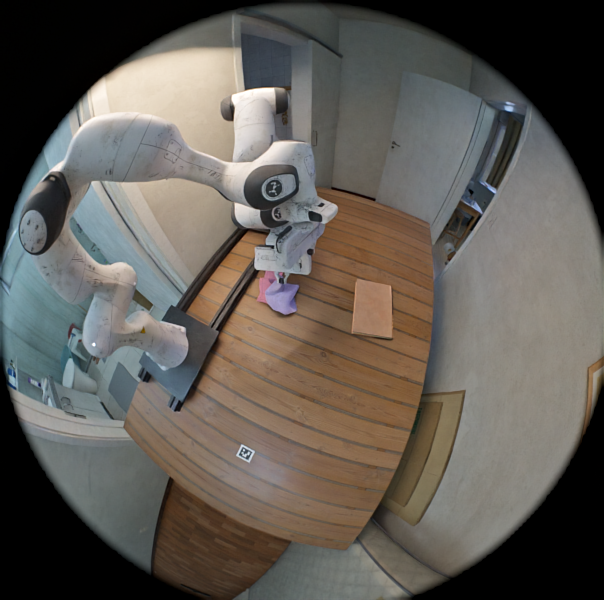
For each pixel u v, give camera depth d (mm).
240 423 537
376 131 1560
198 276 763
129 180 139
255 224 497
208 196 729
